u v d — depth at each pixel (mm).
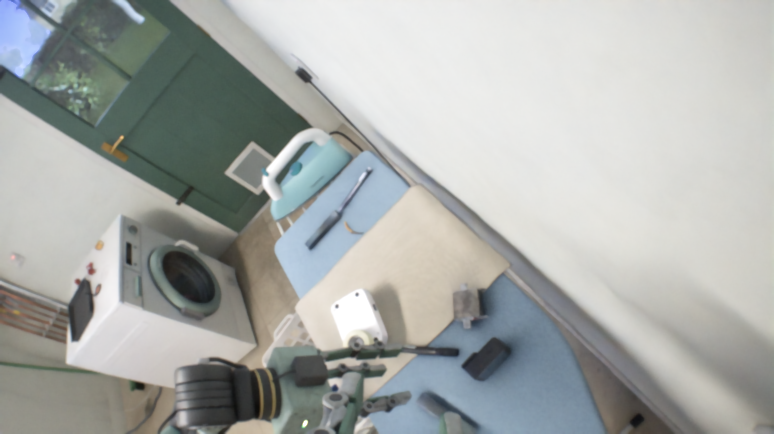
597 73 113
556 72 134
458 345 686
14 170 1672
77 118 1745
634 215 174
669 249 166
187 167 2239
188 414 377
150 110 1950
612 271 288
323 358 501
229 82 2104
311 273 949
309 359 454
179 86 1969
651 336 344
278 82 2243
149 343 1737
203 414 378
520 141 230
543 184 262
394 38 255
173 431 590
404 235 856
